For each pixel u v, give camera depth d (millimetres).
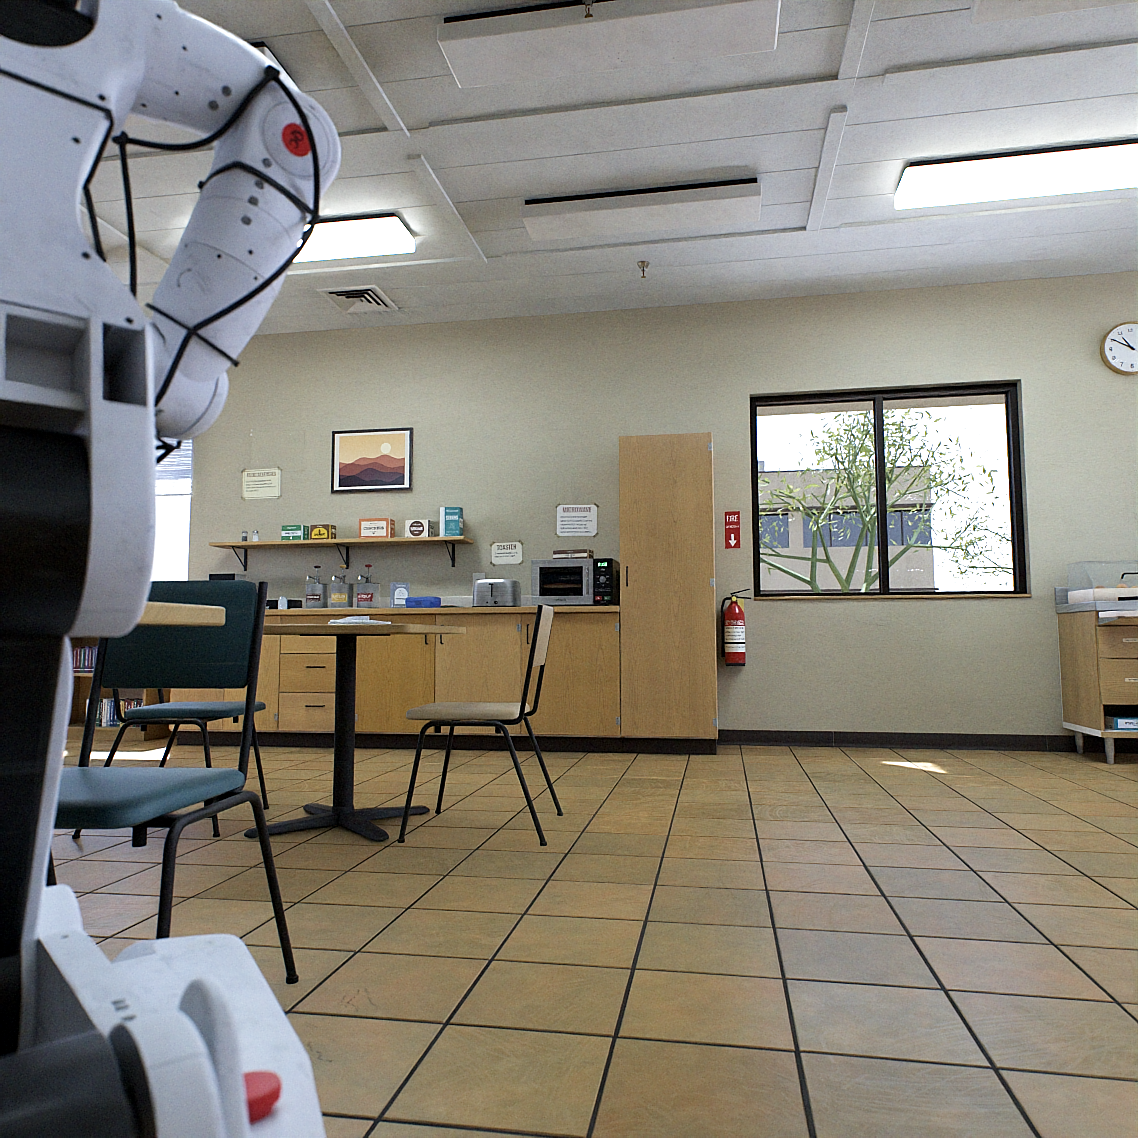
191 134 3886
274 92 797
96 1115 438
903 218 4676
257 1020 707
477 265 5228
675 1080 1344
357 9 3122
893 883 2415
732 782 4111
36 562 578
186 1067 473
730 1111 1256
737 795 3769
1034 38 3296
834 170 4194
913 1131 1207
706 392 5782
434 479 6070
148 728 5981
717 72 3469
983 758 4928
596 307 5894
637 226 4537
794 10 3135
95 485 604
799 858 2689
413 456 6112
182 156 4024
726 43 3158
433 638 5371
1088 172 4051
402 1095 1303
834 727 5459
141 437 634
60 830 3148
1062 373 5398
